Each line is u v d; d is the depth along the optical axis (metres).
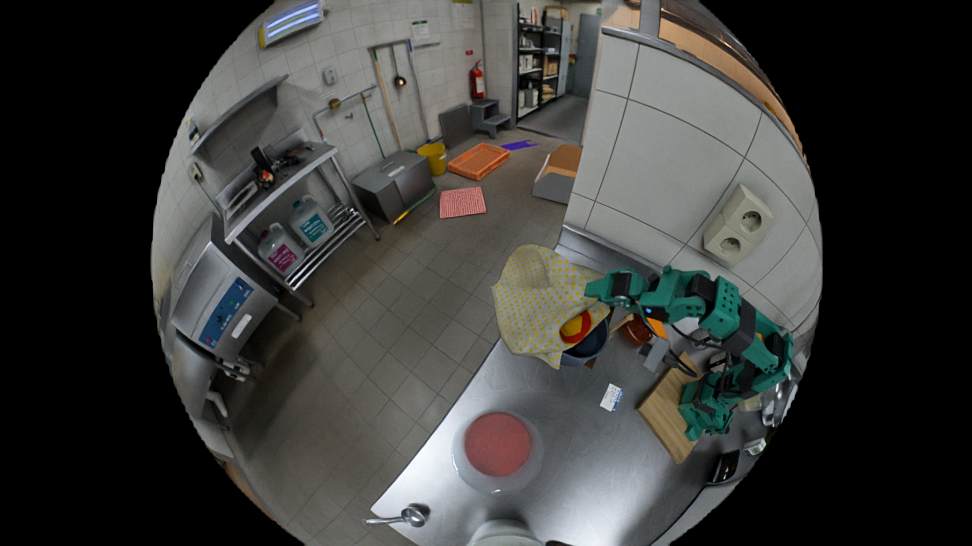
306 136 1.220
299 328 1.276
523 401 0.326
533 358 0.368
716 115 0.161
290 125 1.078
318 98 1.146
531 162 2.323
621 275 0.236
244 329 0.873
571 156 2.073
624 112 0.251
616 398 0.311
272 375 1.049
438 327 1.286
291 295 1.443
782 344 0.088
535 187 1.883
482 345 1.213
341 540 0.412
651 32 0.156
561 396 0.326
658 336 0.185
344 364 1.144
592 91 1.971
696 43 0.825
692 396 0.228
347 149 1.601
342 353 1.185
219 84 0.360
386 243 1.706
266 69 0.658
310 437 0.849
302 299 1.277
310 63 0.916
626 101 0.238
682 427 0.242
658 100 0.207
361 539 0.471
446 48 1.786
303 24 0.594
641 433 0.266
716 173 0.214
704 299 0.155
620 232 0.408
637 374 0.330
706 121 0.179
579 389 0.329
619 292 0.229
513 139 2.702
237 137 0.757
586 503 0.209
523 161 2.339
